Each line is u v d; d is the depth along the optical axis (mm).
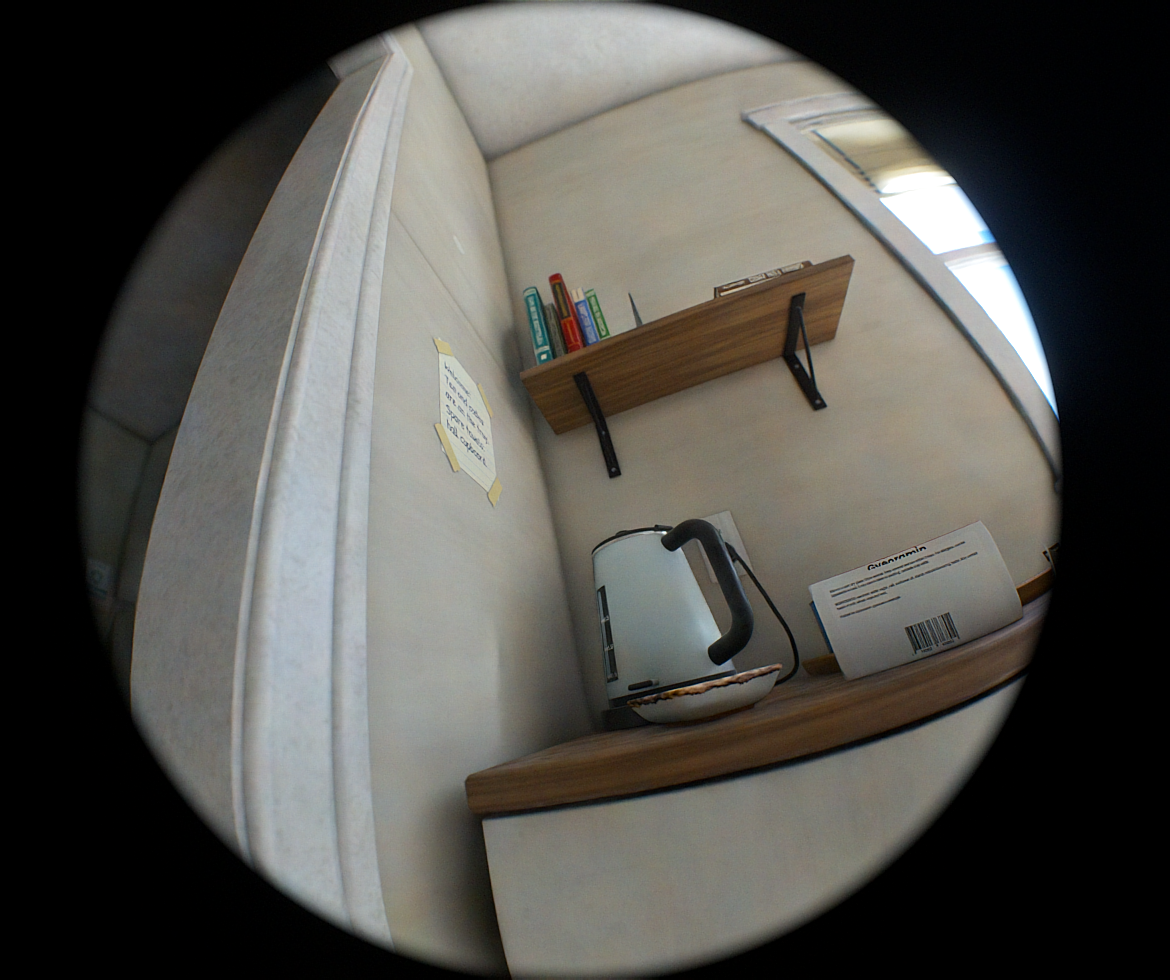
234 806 153
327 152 465
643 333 712
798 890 189
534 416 963
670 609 478
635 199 1180
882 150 1008
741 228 1007
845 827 196
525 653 511
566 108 1446
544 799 242
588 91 1403
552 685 561
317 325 310
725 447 791
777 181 1042
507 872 236
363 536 278
